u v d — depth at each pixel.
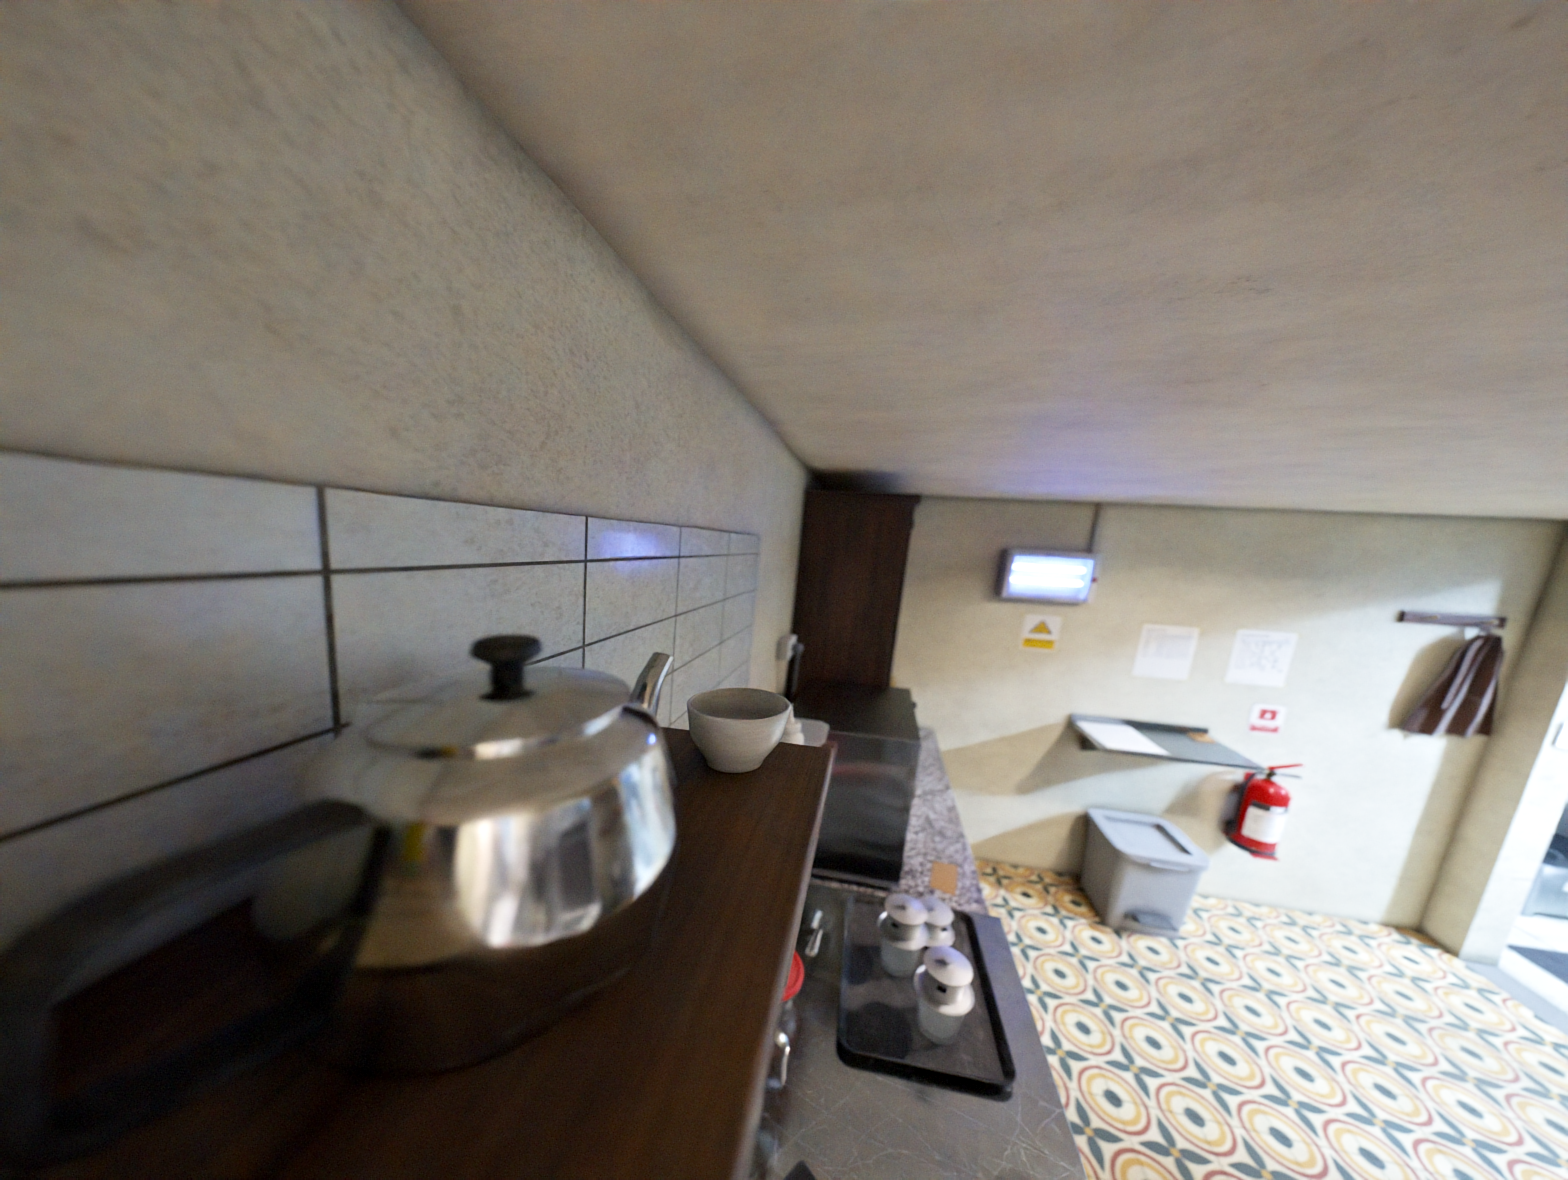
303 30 0.195
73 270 0.149
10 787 0.145
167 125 0.164
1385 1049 1.512
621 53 0.244
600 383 0.419
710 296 0.483
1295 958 1.848
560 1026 0.158
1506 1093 1.401
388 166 0.233
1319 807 2.028
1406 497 1.454
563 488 0.389
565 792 0.152
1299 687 1.973
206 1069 0.111
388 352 0.243
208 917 0.194
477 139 0.276
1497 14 0.206
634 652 0.525
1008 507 2.069
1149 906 1.892
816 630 1.609
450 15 0.230
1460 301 0.419
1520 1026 1.616
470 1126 0.131
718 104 0.270
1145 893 1.884
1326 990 1.714
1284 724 2.004
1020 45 0.230
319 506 0.214
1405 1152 1.244
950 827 1.469
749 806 0.296
